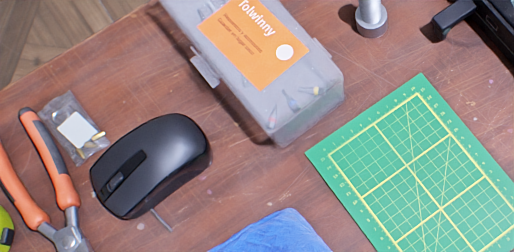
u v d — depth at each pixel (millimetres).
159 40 666
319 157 623
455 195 611
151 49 663
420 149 626
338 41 666
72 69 655
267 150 628
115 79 652
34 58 1475
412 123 634
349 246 599
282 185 617
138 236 601
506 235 599
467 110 642
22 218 607
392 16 676
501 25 622
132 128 635
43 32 1496
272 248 579
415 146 627
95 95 646
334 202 612
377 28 651
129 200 589
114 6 1518
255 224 591
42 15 1510
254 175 620
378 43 666
